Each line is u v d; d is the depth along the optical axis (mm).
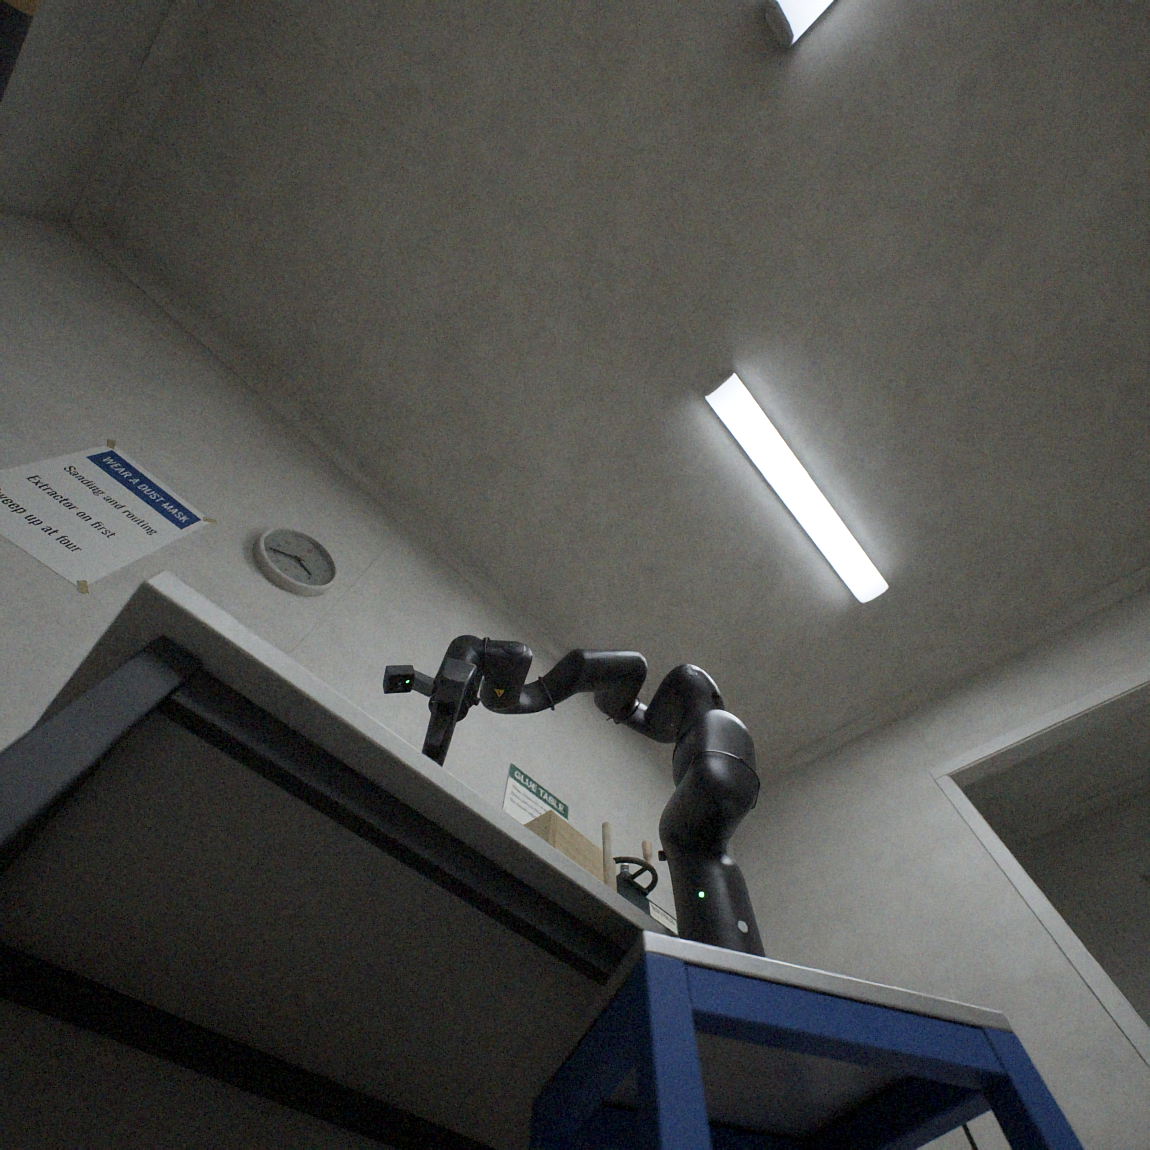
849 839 2392
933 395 1962
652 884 1323
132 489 1320
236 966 682
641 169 1673
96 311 1612
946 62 1527
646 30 1519
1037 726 2160
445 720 707
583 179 1691
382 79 1593
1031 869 2948
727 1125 569
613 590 2418
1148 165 1620
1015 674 2378
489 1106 875
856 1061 413
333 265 1834
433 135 1652
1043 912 1766
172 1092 755
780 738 2817
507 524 2280
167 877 592
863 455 2079
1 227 1526
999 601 2368
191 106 1641
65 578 1070
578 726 2323
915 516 2192
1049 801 2968
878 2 1474
